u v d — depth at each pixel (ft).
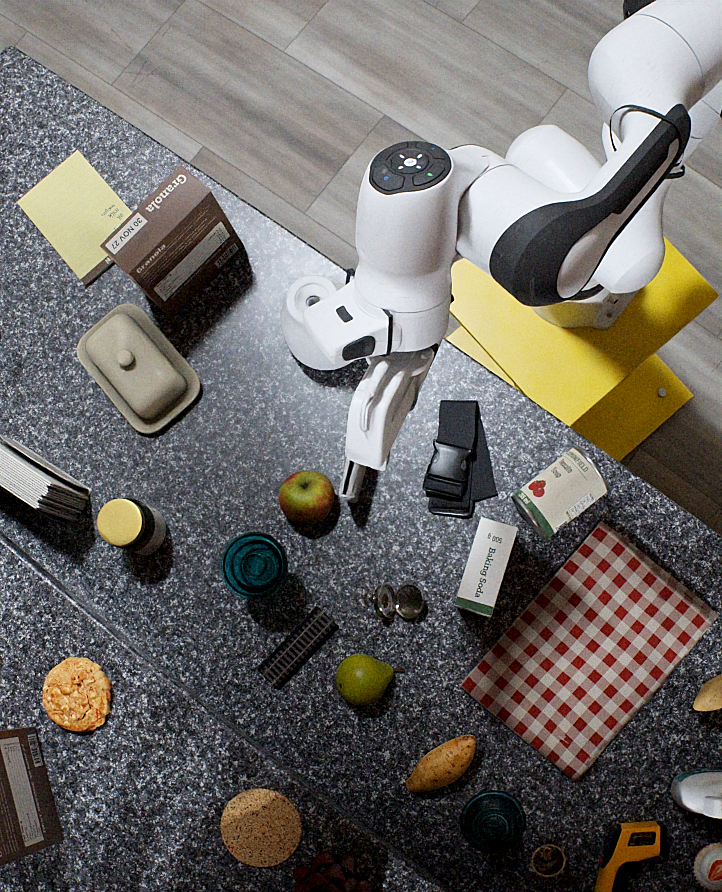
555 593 5.276
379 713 5.281
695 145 4.561
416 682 5.289
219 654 5.411
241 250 5.762
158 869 4.622
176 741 4.714
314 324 3.551
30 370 5.773
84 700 4.706
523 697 5.187
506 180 3.395
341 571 5.420
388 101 9.039
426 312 3.477
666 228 8.607
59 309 5.815
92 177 5.902
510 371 6.041
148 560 5.530
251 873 4.580
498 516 5.387
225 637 5.423
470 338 8.577
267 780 4.645
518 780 5.155
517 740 5.190
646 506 5.318
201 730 4.711
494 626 5.297
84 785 4.720
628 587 5.240
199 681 5.398
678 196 8.642
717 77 3.706
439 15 9.135
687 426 8.322
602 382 5.977
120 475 5.621
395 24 9.161
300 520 5.319
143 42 9.387
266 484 5.534
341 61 9.149
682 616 5.183
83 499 5.581
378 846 4.547
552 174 4.889
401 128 8.984
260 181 9.030
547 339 6.050
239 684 5.375
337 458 5.519
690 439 8.303
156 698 4.756
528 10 9.061
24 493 5.125
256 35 9.279
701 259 8.534
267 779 4.646
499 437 5.453
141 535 5.214
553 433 5.428
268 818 4.596
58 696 4.724
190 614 5.460
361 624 5.365
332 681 5.332
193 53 9.313
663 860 5.009
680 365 8.409
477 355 8.548
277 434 5.572
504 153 8.855
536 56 8.978
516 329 6.077
